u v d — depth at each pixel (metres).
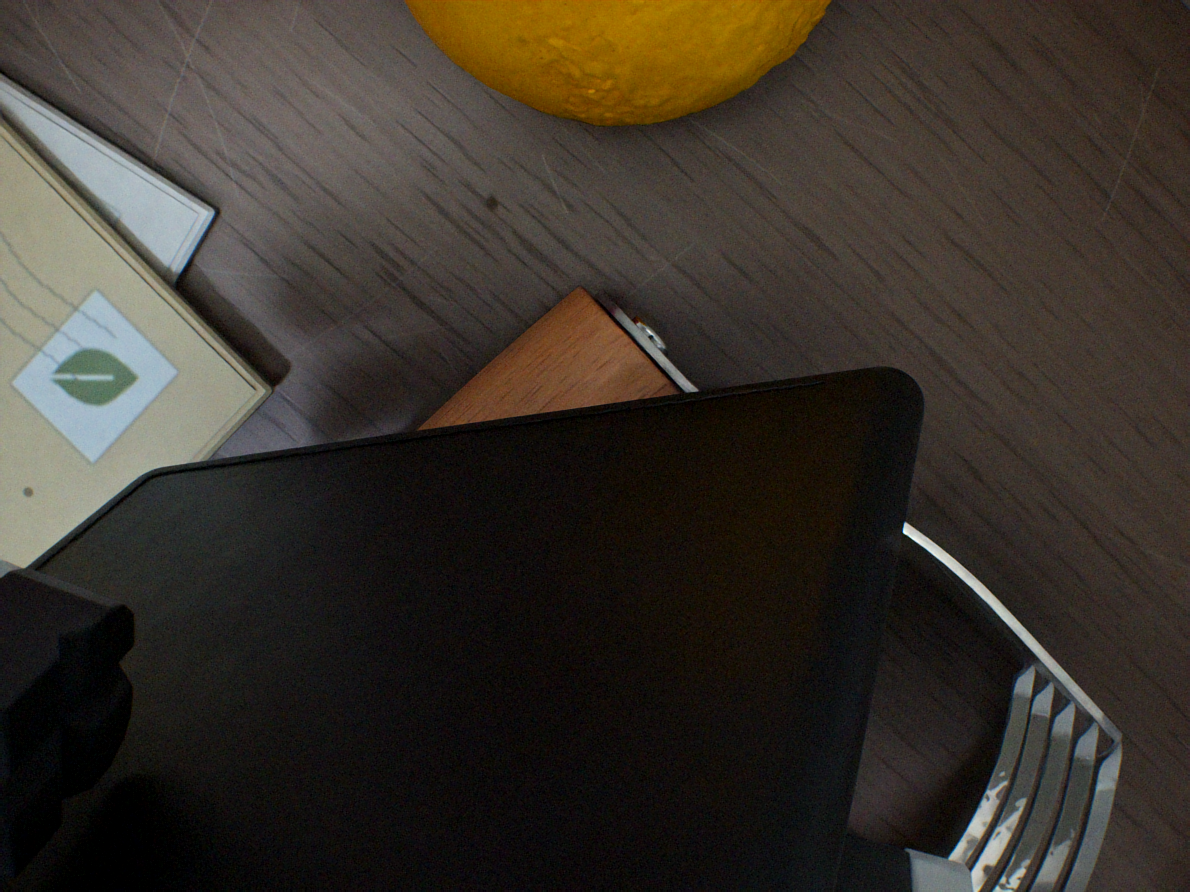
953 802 0.221
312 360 0.204
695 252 0.202
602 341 0.177
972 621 0.215
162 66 0.194
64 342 0.195
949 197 0.201
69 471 0.199
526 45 0.150
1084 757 0.178
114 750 0.098
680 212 0.201
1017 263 0.204
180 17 0.193
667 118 0.168
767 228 0.202
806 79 0.197
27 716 0.082
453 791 0.083
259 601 0.121
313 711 0.098
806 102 0.198
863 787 0.220
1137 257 0.204
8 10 0.192
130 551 0.144
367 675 0.101
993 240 0.203
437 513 0.128
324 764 0.091
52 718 0.085
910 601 0.214
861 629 0.090
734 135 0.199
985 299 0.205
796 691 0.082
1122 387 0.208
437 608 0.108
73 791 0.095
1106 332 0.206
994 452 0.209
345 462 0.150
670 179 0.200
